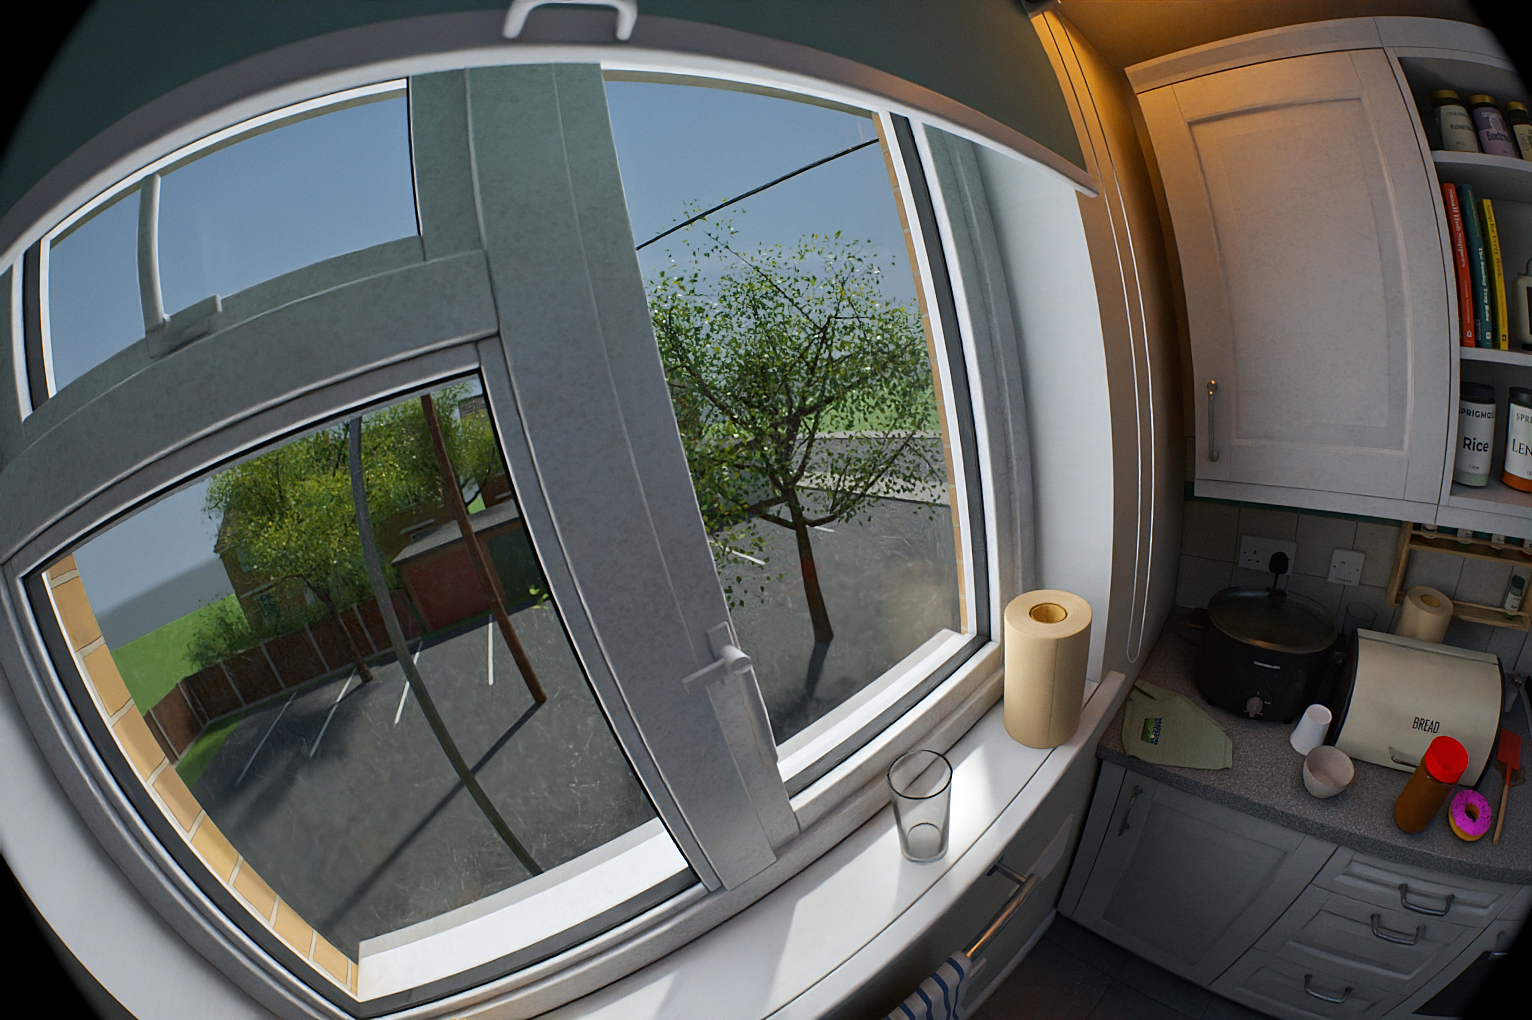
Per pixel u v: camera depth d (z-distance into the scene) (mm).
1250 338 516
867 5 217
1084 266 480
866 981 325
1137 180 649
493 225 249
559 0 103
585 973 326
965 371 588
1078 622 519
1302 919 323
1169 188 528
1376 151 208
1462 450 244
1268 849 421
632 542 333
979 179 534
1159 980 630
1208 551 897
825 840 493
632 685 342
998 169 513
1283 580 733
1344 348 381
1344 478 429
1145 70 441
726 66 172
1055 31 451
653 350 340
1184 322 803
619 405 319
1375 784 305
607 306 315
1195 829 554
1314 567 659
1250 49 284
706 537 383
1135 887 679
